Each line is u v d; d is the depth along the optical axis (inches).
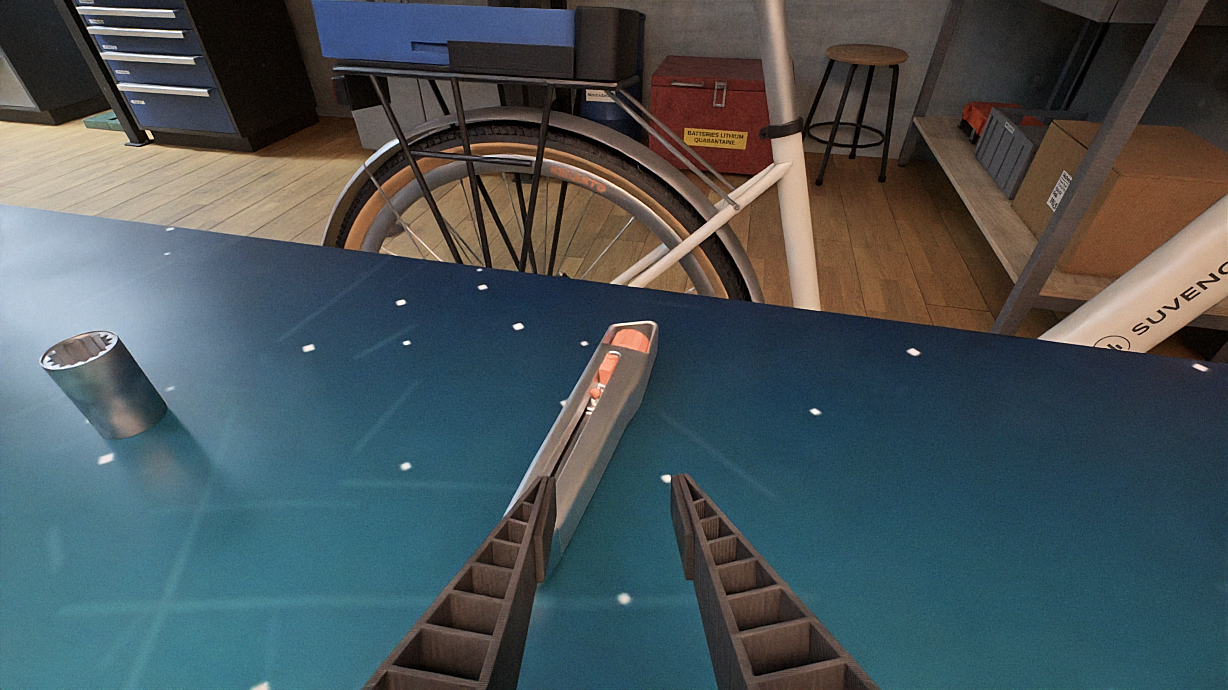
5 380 12.36
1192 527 9.33
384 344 13.34
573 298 14.88
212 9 93.07
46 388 12.15
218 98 98.08
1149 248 49.89
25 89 113.45
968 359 12.82
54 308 14.60
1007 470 10.29
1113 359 12.80
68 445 10.85
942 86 93.12
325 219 82.52
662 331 13.71
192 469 10.37
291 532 9.32
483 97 86.58
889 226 80.03
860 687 3.08
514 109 27.32
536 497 5.56
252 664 7.69
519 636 4.11
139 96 101.81
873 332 13.64
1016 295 52.18
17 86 113.47
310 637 7.97
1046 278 50.21
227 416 11.46
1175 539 9.15
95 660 7.74
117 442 10.91
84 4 93.07
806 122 95.80
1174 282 23.81
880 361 12.77
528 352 13.08
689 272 29.69
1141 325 24.85
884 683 7.47
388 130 94.00
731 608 3.84
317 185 92.72
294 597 8.43
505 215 83.37
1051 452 10.62
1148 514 9.53
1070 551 8.99
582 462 9.26
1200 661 7.67
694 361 12.79
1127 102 40.99
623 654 7.77
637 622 8.12
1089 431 11.04
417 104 89.89
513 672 3.85
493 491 9.96
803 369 12.56
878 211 83.99
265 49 104.18
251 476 10.24
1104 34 81.19
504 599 3.87
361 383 12.24
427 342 13.39
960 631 8.00
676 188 26.78
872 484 10.05
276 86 107.79
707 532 5.03
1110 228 49.64
